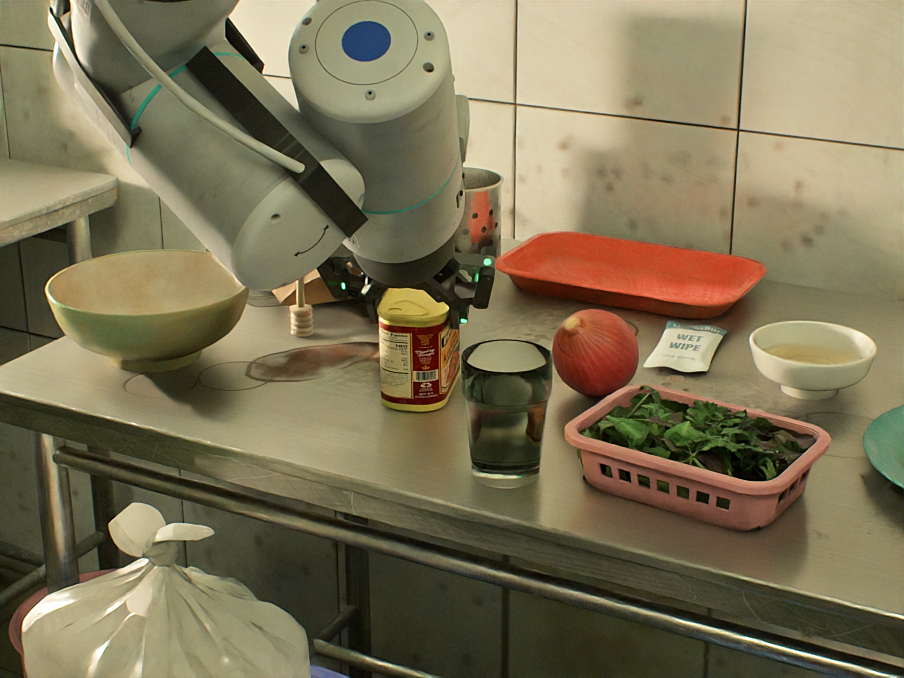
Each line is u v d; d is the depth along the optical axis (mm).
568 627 1853
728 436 1101
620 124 1611
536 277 1484
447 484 1128
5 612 2216
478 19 1651
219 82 931
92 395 1282
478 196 1558
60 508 1360
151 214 1963
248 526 2057
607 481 1103
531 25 1623
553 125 1649
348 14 934
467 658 1947
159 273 1422
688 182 1595
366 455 1174
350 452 1179
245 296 1330
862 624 976
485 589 1897
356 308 1476
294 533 2021
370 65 916
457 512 1099
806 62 1495
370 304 1226
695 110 1566
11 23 1973
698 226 1605
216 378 1315
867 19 1454
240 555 2082
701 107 1562
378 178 971
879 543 1044
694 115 1568
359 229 1040
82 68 949
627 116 1607
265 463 1173
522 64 1643
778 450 1071
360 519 1848
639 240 1643
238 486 2042
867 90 1475
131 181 1961
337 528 1211
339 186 923
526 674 1908
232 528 2073
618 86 1598
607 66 1597
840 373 1235
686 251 1557
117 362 1335
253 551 2068
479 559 1159
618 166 1628
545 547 1076
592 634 1839
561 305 1483
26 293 2118
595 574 1063
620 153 1622
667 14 1547
